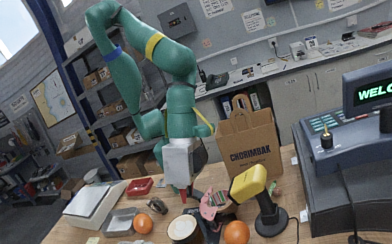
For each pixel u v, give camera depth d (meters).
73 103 2.819
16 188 4.035
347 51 1.498
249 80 1.834
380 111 0.439
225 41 2.182
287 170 0.758
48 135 3.536
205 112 2.059
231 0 1.981
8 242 2.891
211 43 2.223
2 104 3.553
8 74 3.153
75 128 3.238
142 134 0.804
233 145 0.751
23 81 3.134
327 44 1.826
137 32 0.533
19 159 3.709
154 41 0.510
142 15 2.259
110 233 0.789
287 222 0.558
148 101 2.287
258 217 0.620
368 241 0.410
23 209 3.771
